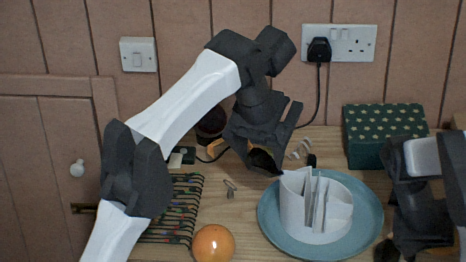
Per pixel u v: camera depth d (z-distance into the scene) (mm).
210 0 1634
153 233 1523
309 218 1568
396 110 1697
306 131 1781
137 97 1794
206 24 1658
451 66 1678
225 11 1633
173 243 1504
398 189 1326
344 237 1532
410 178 1304
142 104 1806
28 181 1970
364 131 1649
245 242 1538
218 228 1458
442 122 1773
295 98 1762
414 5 1593
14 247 2129
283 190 1485
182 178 1652
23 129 1863
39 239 2102
